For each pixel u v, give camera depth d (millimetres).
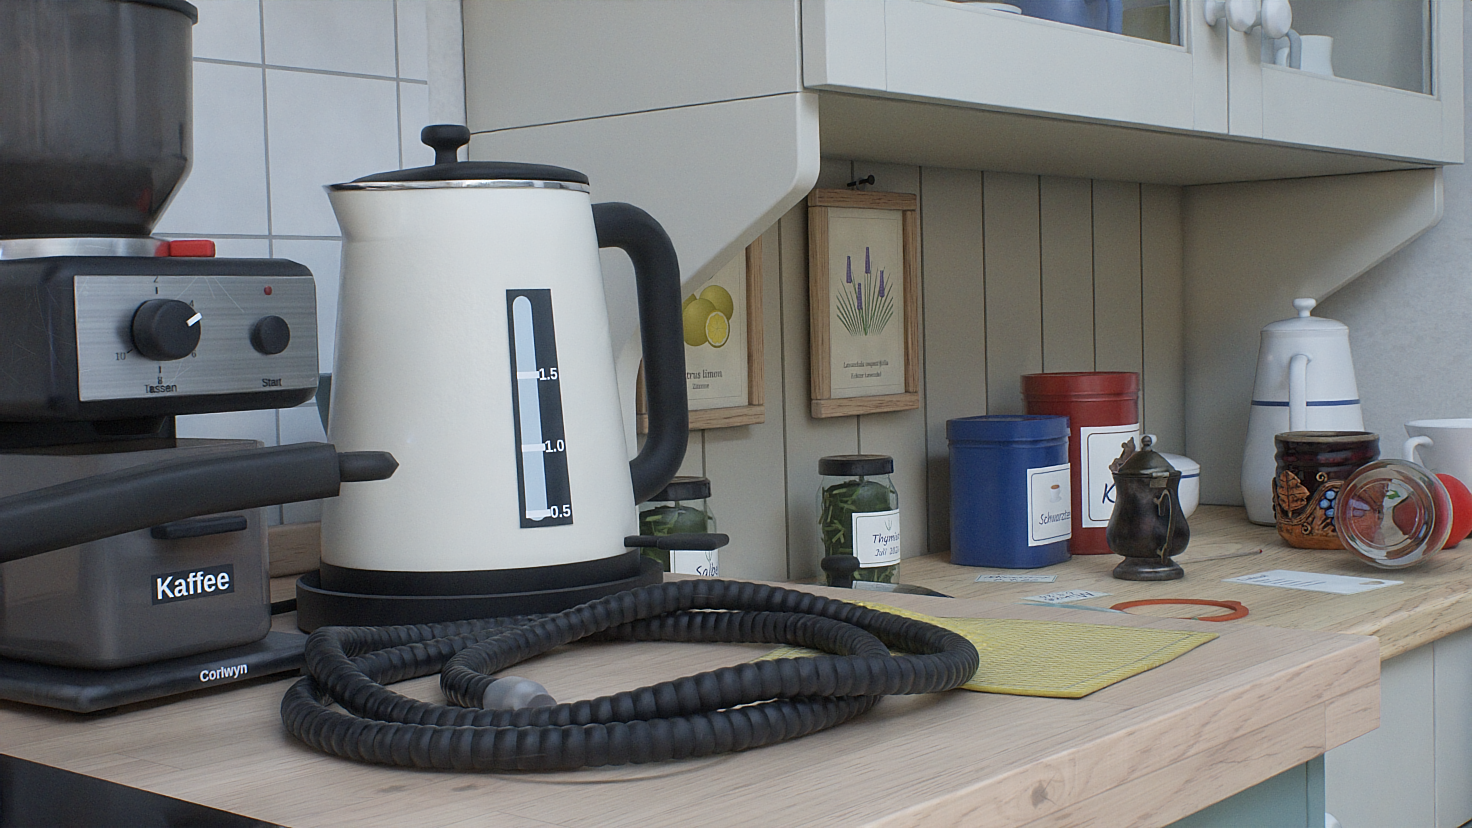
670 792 577
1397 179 1799
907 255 1546
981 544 1516
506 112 1204
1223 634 829
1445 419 1707
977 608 921
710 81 1091
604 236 976
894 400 1535
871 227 1515
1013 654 787
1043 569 1494
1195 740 685
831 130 1272
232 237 1090
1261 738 726
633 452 1170
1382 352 1900
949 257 1627
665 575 1072
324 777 608
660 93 1117
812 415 1468
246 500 591
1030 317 1727
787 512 1462
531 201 882
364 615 861
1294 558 1519
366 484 875
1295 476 1566
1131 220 1867
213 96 1079
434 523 862
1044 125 1277
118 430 764
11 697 725
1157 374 1911
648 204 1128
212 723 697
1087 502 1572
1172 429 1937
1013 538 1499
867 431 1540
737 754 625
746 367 1402
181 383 734
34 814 547
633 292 1140
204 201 1075
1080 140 1396
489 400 866
